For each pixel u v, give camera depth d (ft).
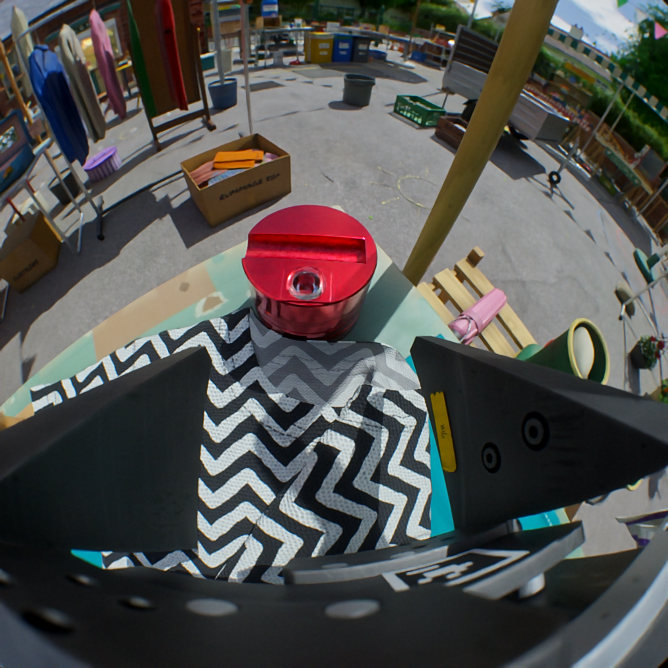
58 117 1.536
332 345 0.459
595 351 0.855
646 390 3.257
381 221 4.150
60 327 2.936
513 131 7.601
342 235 0.409
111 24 4.676
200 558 0.316
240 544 0.339
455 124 5.881
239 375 0.465
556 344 0.890
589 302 4.031
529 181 5.848
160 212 4.001
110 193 4.300
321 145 5.145
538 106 4.259
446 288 1.774
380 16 13.873
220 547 0.332
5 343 2.626
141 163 4.797
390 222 4.161
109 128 6.306
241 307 0.530
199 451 0.262
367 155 5.083
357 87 5.955
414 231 4.126
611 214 6.752
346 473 0.367
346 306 0.384
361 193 4.433
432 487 0.409
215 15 3.280
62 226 3.875
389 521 0.353
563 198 5.923
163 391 0.203
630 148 7.946
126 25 6.053
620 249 5.514
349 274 0.378
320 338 0.454
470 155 0.433
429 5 12.816
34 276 3.112
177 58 2.038
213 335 0.487
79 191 4.375
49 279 3.280
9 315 2.864
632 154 8.111
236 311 0.491
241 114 5.944
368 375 0.477
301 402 0.455
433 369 0.296
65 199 4.080
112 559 0.273
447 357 0.263
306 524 0.325
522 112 4.863
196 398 0.276
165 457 0.186
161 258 3.567
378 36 12.198
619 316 3.983
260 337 0.476
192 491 0.222
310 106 6.331
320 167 4.719
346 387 0.475
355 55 10.398
